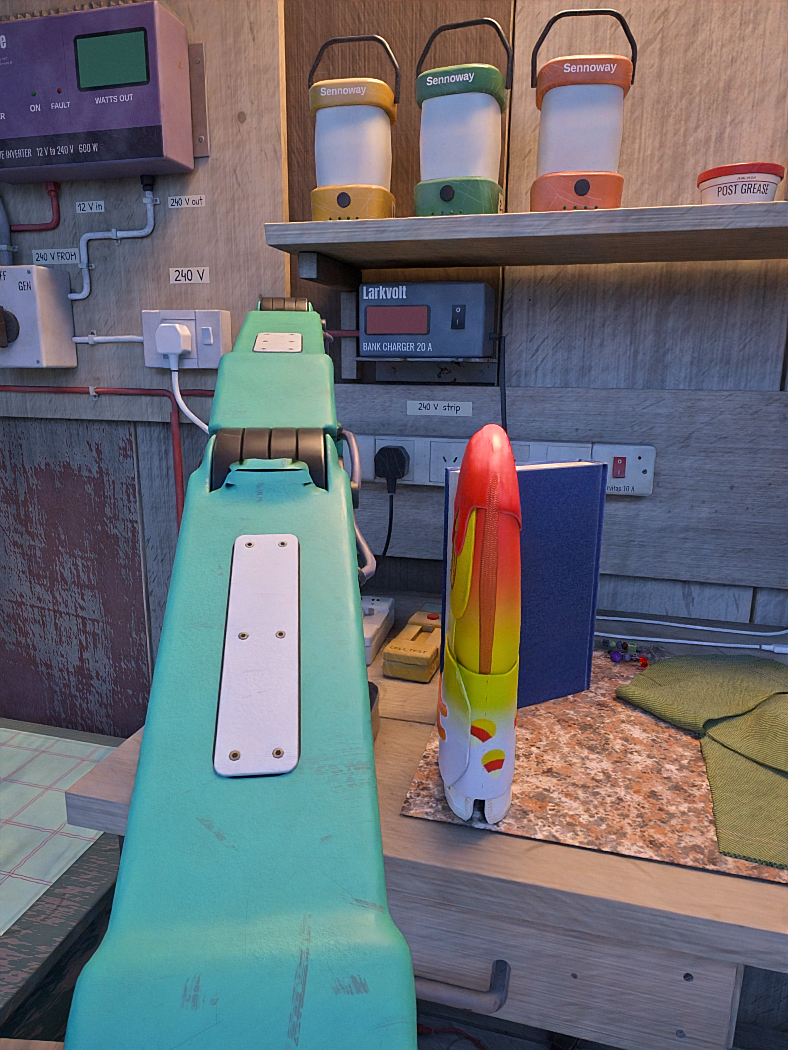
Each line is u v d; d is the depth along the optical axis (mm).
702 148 813
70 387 1069
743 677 706
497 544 438
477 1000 456
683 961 450
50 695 1263
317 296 971
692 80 800
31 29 887
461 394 926
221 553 311
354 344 936
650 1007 464
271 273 956
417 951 503
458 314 821
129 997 184
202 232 968
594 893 442
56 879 795
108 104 883
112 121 886
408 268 920
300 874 213
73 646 1224
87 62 877
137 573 1154
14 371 1100
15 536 1204
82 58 878
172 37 875
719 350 854
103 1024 180
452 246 739
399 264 883
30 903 760
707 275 840
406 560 1024
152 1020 181
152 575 1147
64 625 1219
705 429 857
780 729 578
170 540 1122
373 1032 184
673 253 774
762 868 461
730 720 639
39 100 906
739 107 794
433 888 471
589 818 510
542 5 822
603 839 488
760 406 836
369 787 236
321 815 227
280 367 443
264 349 474
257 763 238
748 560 877
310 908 207
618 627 887
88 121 895
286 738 245
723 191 689
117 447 1111
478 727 478
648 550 907
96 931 782
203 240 971
